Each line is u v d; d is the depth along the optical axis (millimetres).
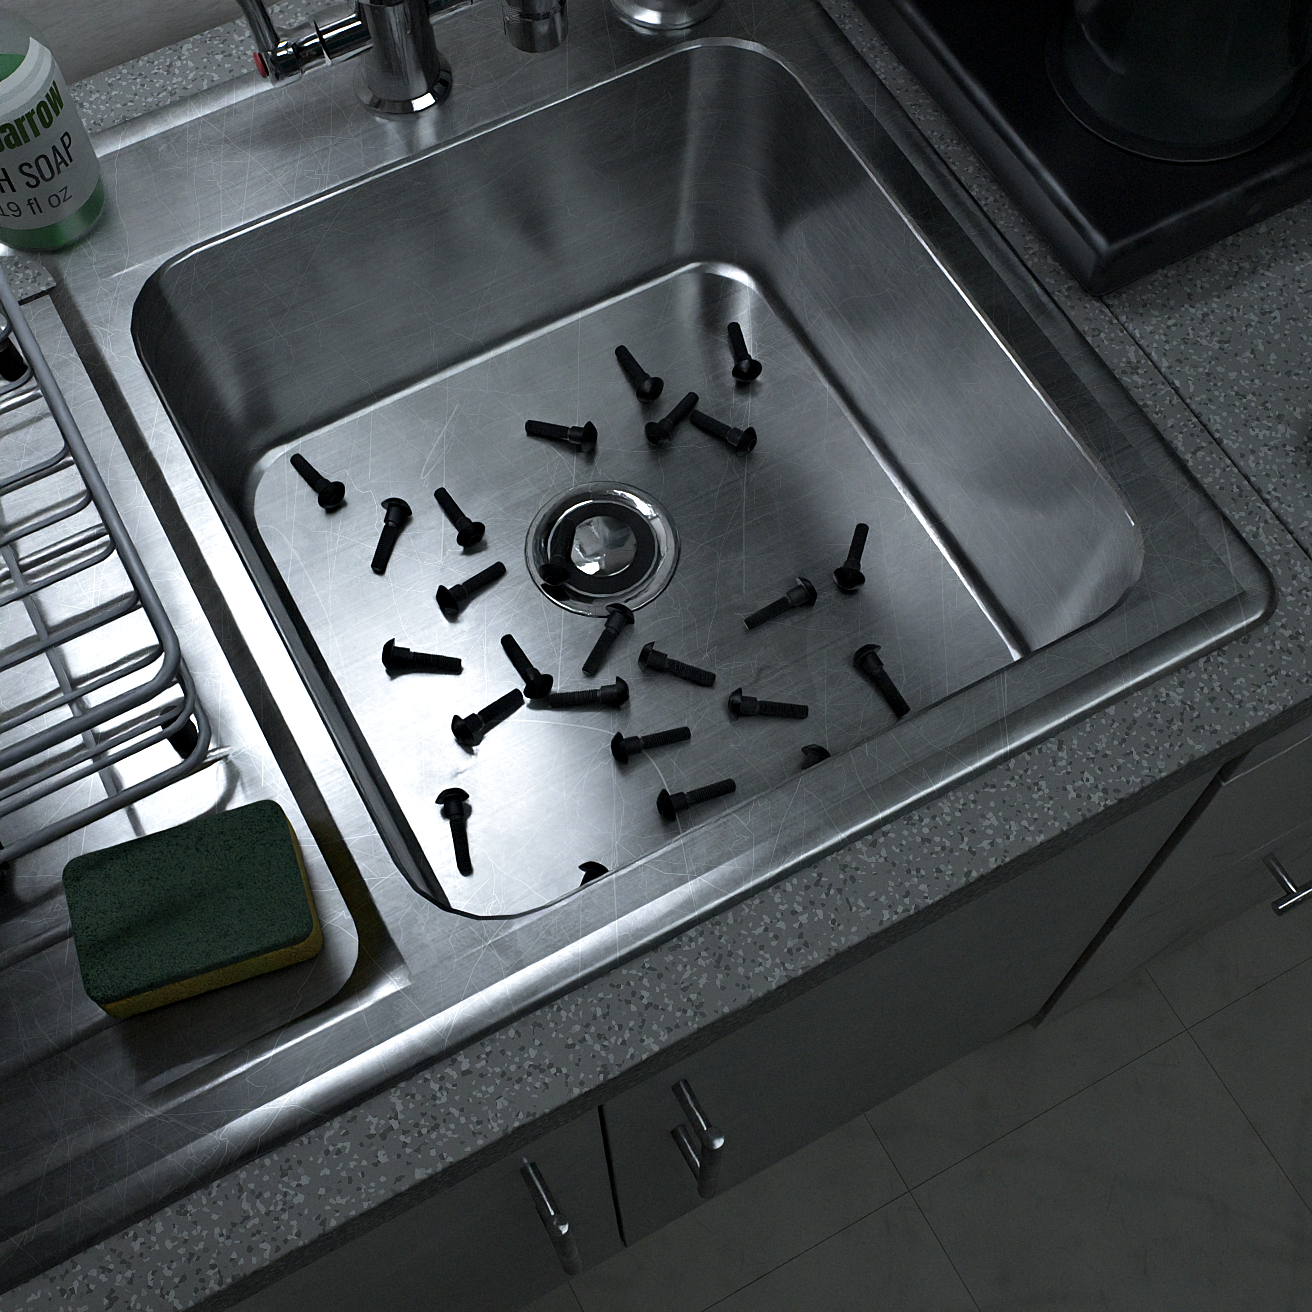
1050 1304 1549
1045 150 886
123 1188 710
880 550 1032
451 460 1061
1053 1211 1583
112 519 724
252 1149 717
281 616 890
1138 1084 1631
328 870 776
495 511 1046
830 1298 1553
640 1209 1291
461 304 1051
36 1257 699
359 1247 910
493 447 1065
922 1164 1602
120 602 832
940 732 795
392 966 750
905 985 1073
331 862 775
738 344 1085
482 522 1042
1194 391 876
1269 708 801
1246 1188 1591
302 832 783
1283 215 923
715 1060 971
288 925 730
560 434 1058
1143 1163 1601
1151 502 846
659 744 972
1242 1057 1641
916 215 922
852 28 981
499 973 748
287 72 898
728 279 1118
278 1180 715
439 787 970
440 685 997
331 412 1069
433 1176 717
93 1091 735
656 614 1015
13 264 915
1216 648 814
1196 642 812
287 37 894
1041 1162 1602
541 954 752
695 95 1007
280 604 963
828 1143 1610
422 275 1015
